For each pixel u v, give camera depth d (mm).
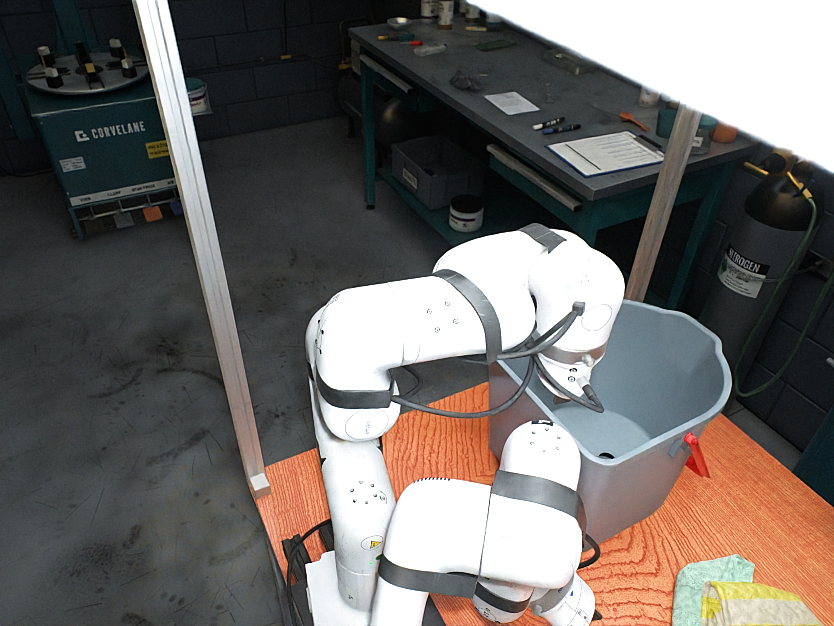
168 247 3119
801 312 2083
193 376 2449
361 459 788
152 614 1756
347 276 2968
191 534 1940
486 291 587
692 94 97
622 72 109
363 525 733
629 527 1086
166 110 707
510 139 2058
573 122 2143
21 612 1758
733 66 90
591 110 2225
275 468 1162
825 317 2018
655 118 2179
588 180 1827
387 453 1193
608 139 2030
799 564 1044
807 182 1800
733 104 91
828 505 1131
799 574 1031
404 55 2635
